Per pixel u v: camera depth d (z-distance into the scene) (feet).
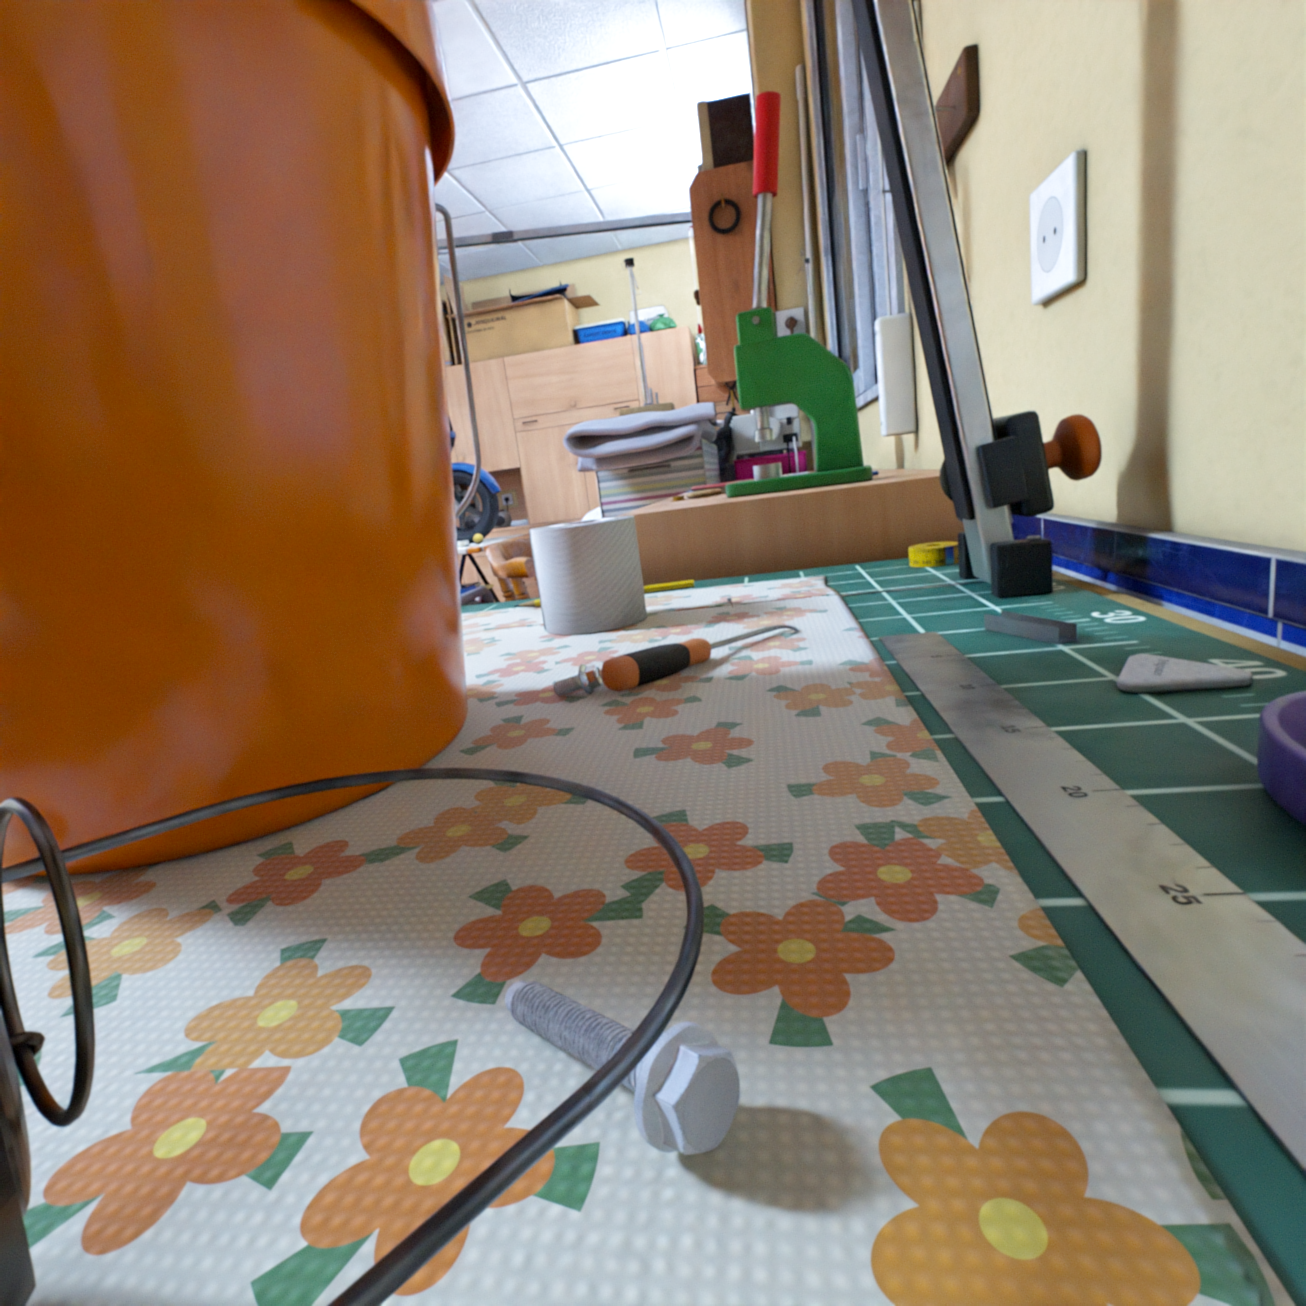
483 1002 0.479
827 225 6.262
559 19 8.662
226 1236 0.342
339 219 0.729
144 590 0.668
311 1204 0.352
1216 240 1.216
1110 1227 0.295
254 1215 0.350
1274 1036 0.376
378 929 0.580
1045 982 0.431
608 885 0.600
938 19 2.619
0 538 0.626
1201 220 1.250
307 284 0.707
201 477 0.670
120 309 0.613
